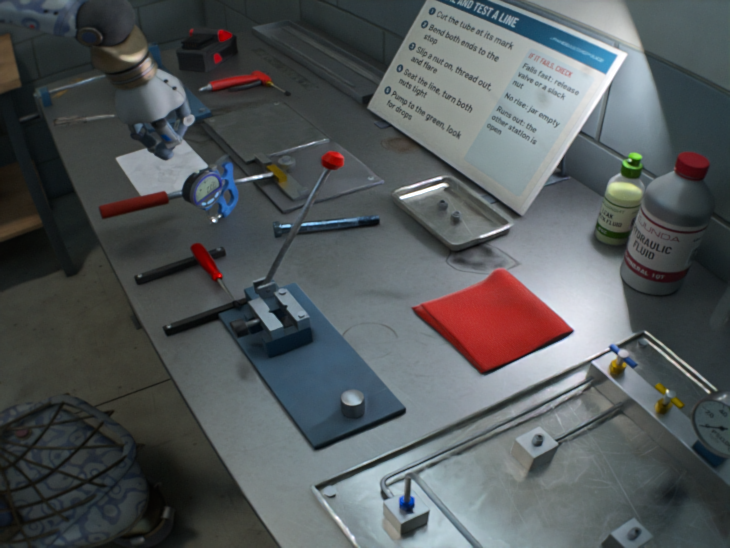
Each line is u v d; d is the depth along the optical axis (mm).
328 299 894
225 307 862
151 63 744
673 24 788
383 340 839
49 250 2341
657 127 910
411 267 942
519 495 668
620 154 1000
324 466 700
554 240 990
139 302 887
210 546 1497
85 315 2089
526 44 1005
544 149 987
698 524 627
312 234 997
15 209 2093
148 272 913
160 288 908
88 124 1278
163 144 854
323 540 632
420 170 1128
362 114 1279
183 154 1173
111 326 2054
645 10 815
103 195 1080
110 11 648
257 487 678
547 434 686
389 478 672
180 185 1097
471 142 1091
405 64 1204
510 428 734
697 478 669
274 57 1502
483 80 1070
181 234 998
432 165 1140
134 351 1976
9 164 2324
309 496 672
